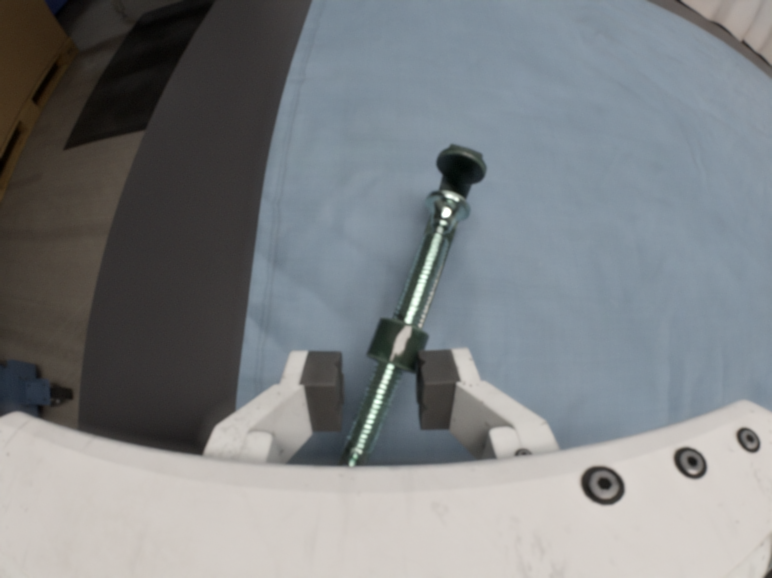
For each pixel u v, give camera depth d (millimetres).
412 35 220
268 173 186
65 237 1012
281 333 160
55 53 1233
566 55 216
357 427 102
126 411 149
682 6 277
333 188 182
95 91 1243
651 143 192
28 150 1185
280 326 161
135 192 188
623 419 143
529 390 149
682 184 182
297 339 159
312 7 236
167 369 156
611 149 189
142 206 184
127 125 1143
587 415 145
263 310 163
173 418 149
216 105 206
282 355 157
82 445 50
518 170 184
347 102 200
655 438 52
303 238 174
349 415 149
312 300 164
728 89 221
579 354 153
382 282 166
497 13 231
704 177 184
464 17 228
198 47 229
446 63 210
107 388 153
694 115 203
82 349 889
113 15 1525
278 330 160
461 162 124
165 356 158
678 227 173
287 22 232
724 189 182
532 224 174
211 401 152
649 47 228
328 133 193
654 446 50
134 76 1243
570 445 141
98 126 1159
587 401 147
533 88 204
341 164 186
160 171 191
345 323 161
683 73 220
